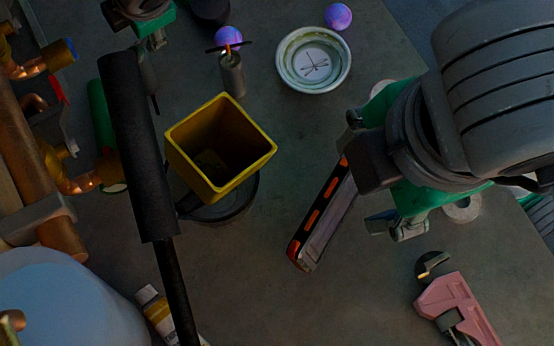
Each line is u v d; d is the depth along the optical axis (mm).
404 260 956
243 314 943
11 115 587
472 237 962
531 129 323
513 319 928
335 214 933
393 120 429
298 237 892
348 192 939
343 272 955
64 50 788
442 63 358
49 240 553
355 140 445
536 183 373
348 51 1023
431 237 964
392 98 436
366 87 1032
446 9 2078
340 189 905
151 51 1026
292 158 1004
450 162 394
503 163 334
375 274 952
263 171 1000
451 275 927
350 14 1038
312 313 940
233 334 936
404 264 955
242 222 980
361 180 454
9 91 599
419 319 933
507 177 394
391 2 2090
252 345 931
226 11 1049
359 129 538
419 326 930
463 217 956
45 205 555
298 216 979
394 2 2090
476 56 337
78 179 748
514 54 327
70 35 1074
